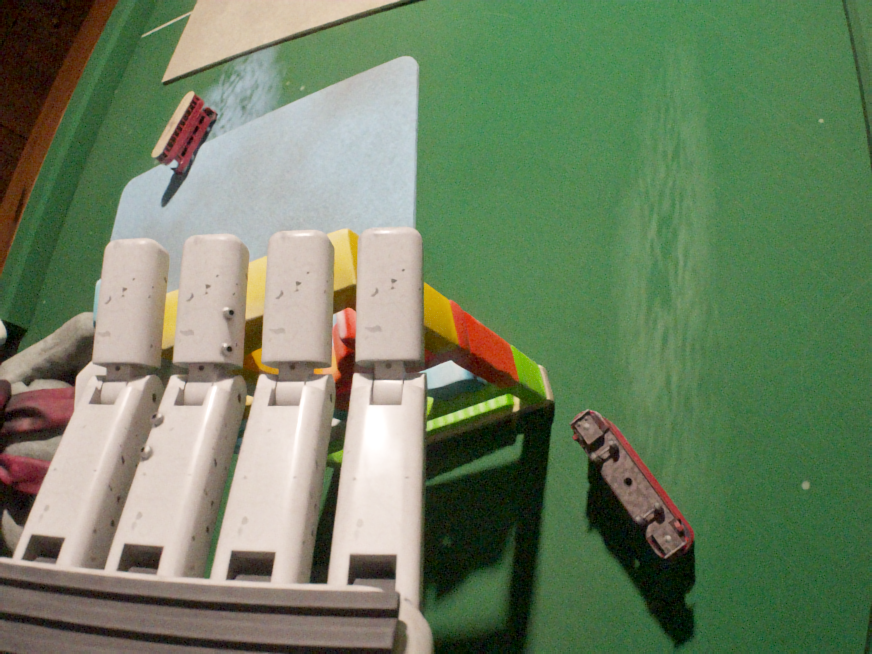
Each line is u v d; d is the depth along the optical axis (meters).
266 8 0.596
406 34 0.477
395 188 0.420
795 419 0.260
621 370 0.309
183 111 0.541
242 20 0.612
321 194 0.456
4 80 1.568
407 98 0.444
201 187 0.542
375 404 0.120
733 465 0.268
